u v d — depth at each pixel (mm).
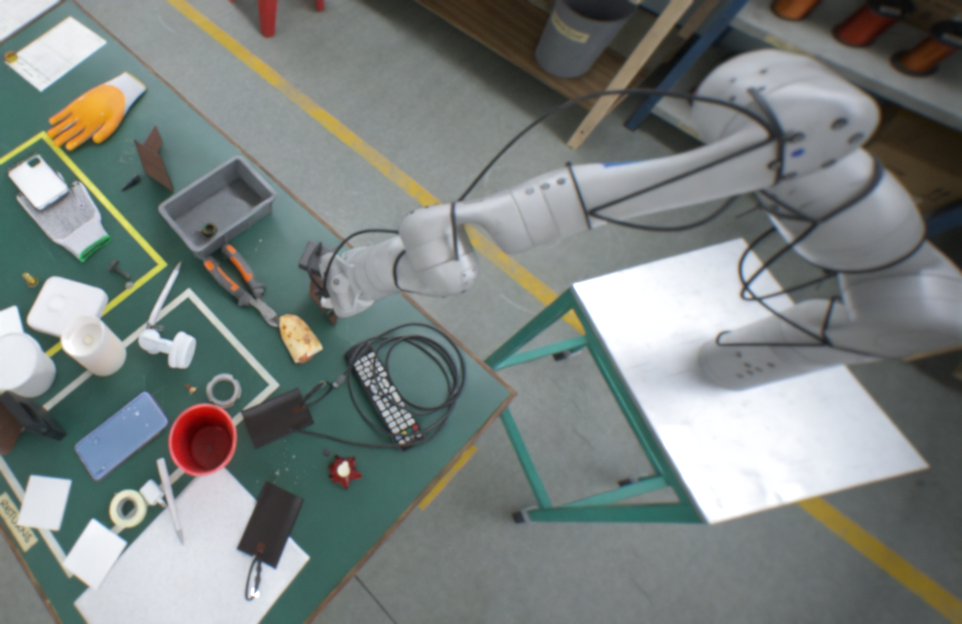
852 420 896
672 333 968
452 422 937
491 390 958
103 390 984
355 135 2147
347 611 1452
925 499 1530
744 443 885
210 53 2373
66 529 886
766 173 477
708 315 980
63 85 1314
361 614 1448
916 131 1638
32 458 937
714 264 1023
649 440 919
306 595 833
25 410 825
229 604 829
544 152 2080
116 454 924
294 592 835
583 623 1423
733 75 494
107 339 914
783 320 742
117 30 2457
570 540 1506
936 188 1613
